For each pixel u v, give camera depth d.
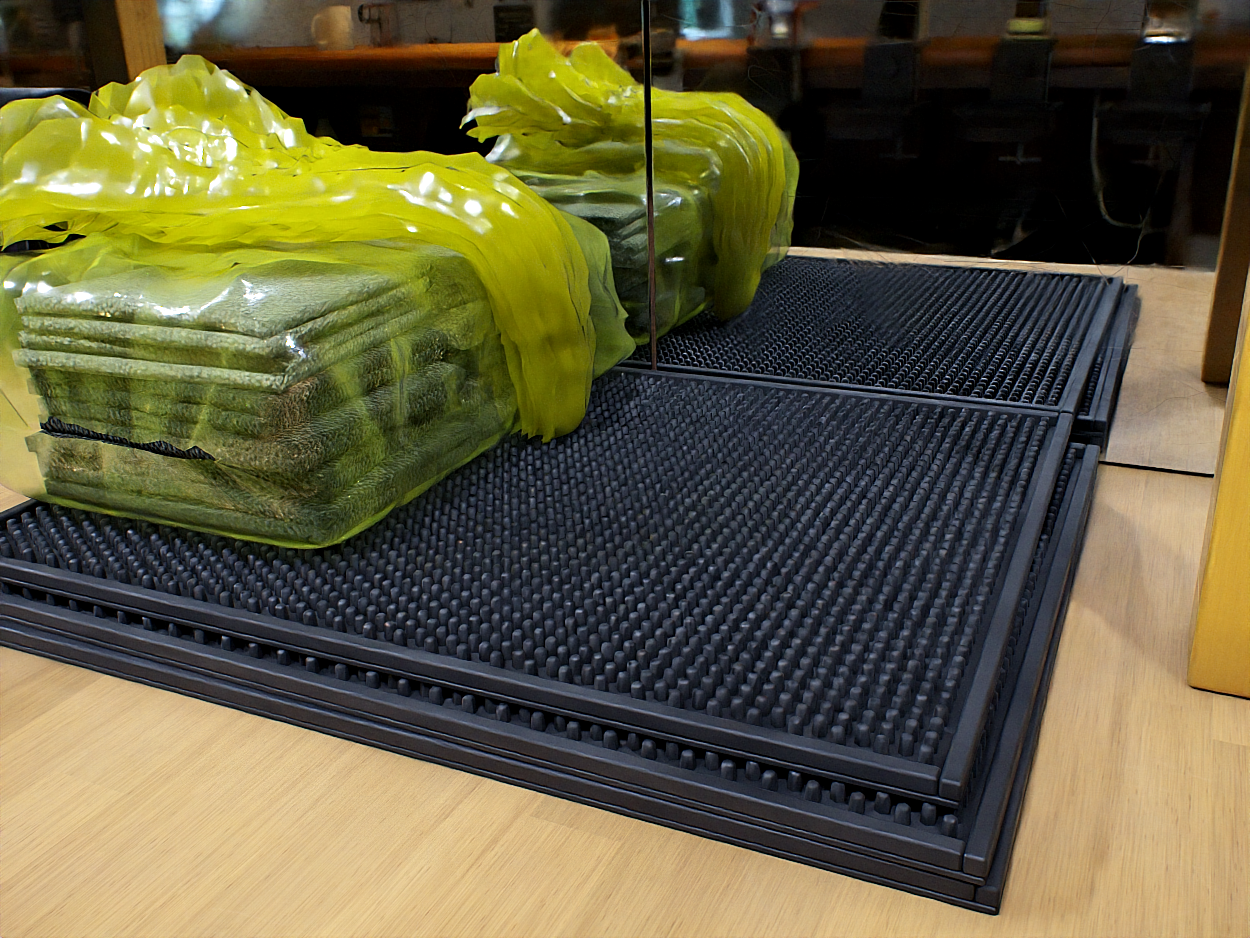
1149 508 0.600
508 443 0.633
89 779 0.414
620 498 0.565
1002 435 0.636
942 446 0.627
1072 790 0.393
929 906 0.345
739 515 0.536
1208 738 0.417
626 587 0.479
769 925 0.340
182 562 0.523
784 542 0.513
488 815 0.390
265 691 0.446
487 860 0.369
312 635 0.445
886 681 0.406
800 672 0.411
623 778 0.382
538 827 0.383
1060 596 0.482
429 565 0.499
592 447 0.630
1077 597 0.516
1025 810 0.384
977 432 0.645
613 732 0.398
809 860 0.361
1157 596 0.514
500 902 0.352
